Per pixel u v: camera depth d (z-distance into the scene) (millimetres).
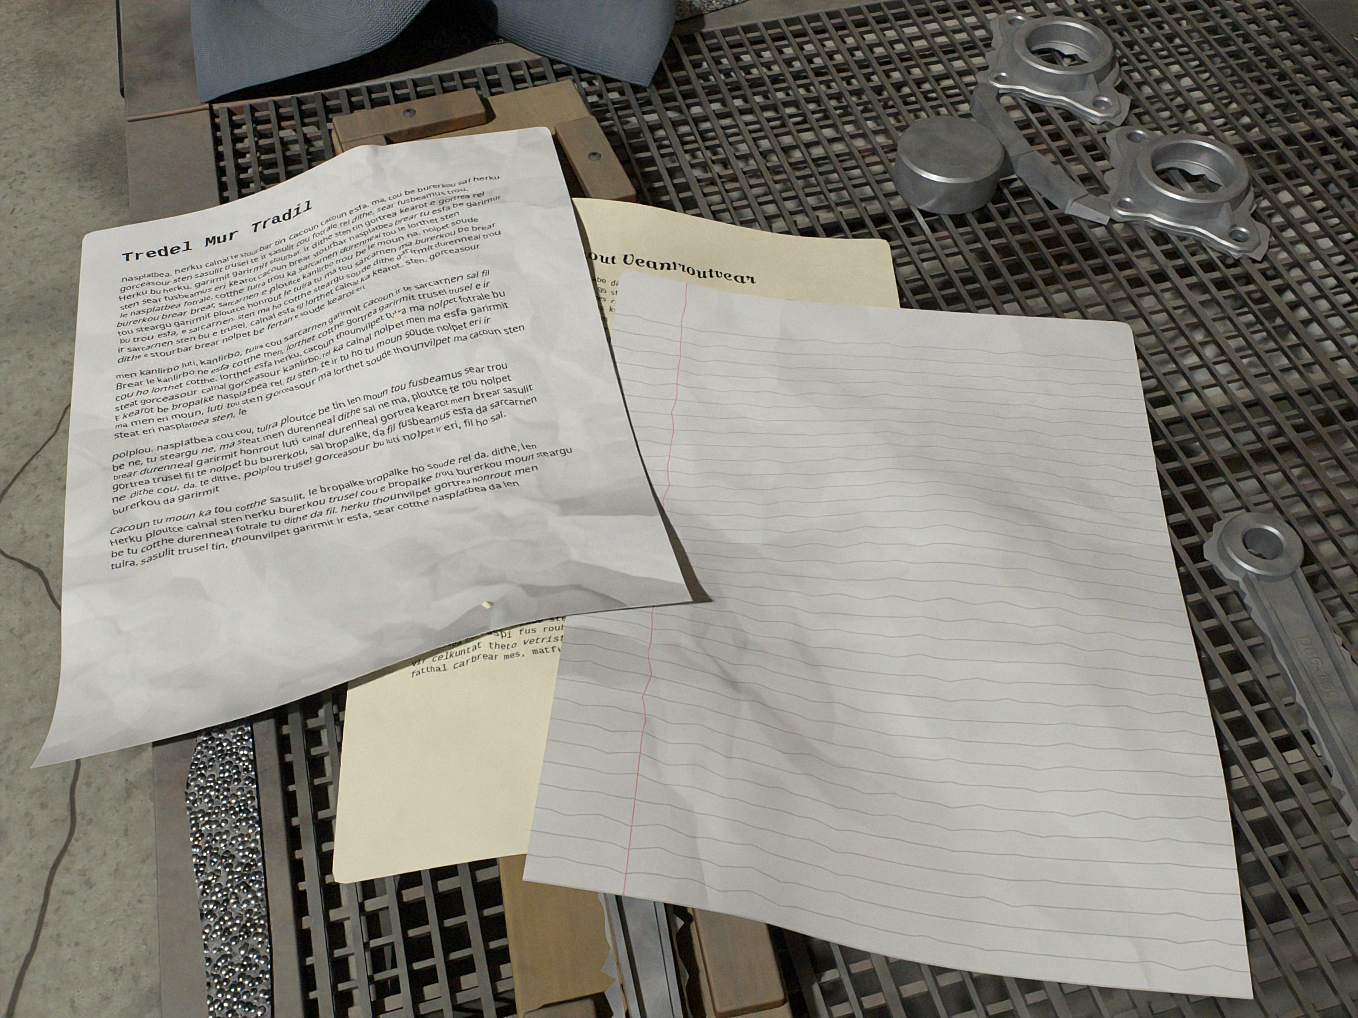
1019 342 548
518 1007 372
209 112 647
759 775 409
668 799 394
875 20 712
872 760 426
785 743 420
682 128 704
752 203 607
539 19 664
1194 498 707
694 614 447
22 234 1879
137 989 1238
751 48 681
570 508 490
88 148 1997
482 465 506
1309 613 460
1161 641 452
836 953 397
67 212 1908
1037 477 498
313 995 392
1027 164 612
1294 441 519
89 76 2107
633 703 412
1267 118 648
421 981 446
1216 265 582
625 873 376
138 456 513
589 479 502
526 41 674
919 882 404
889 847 409
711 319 550
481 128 615
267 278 565
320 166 591
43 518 1573
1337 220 669
